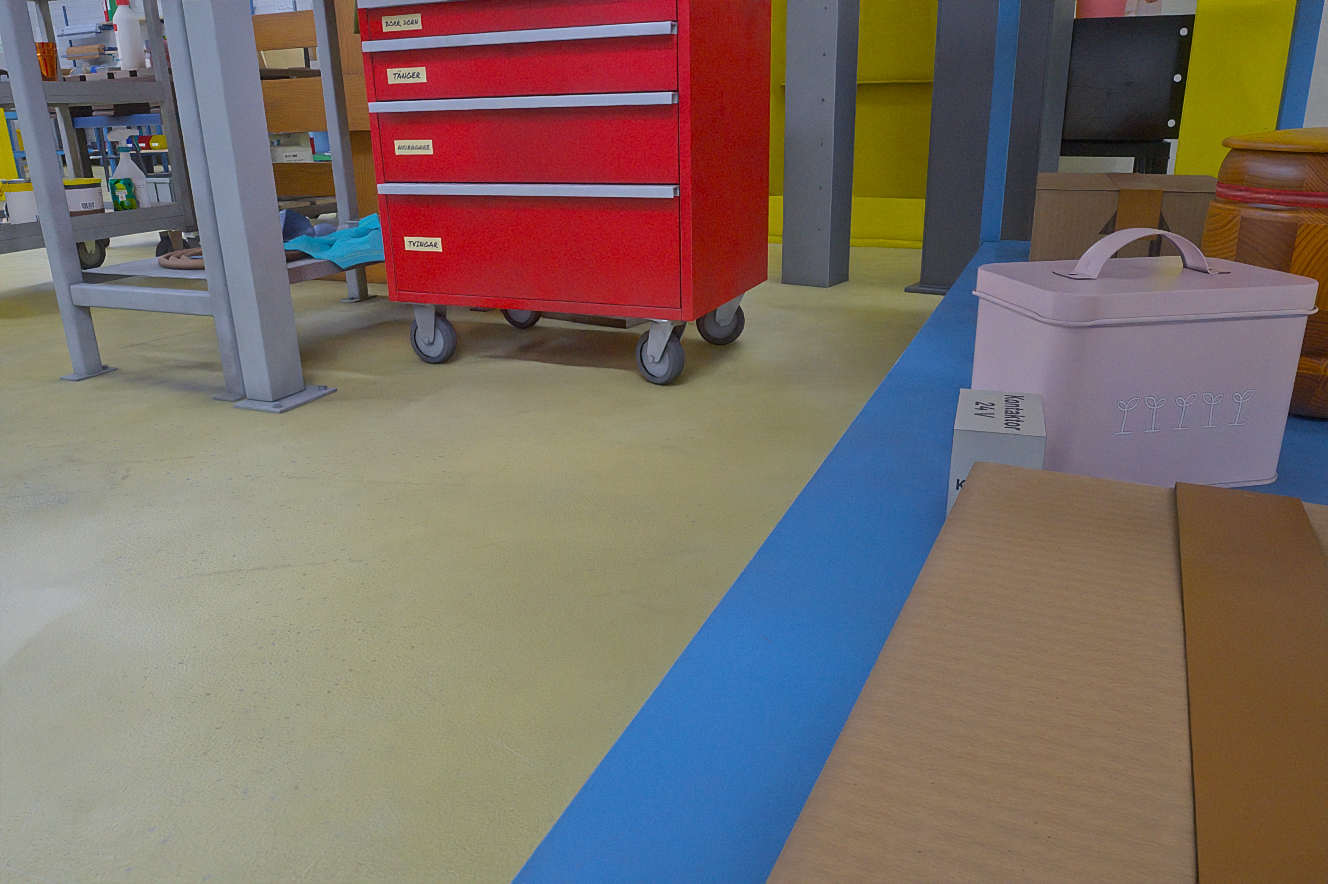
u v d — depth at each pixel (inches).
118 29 128.08
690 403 61.38
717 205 63.03
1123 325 25.71
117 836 25.02
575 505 45.90
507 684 31.61
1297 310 26.24
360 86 100.71
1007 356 28.40
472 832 25.06
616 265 62.16
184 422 59.84
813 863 8.26
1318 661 10.90
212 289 62.76
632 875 14.30
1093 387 26.27
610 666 32.53
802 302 92.29
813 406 60.23
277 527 44.11
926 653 11.41
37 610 36.90
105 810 25.99
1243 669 10.80
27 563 40.91
